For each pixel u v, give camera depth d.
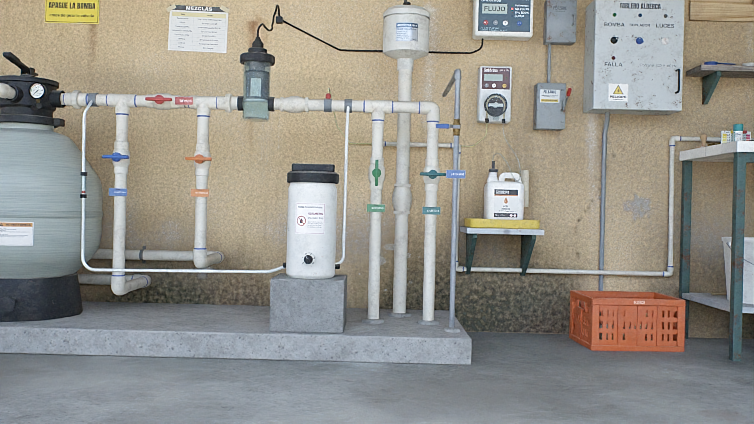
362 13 3.468
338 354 2.708
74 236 2.913
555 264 3.463
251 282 3.470
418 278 3.466
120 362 2.615
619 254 3.461
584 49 3.462
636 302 3.071
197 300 3.471
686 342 3.318
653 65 3.294
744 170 2.915
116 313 3.110
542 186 3.463
